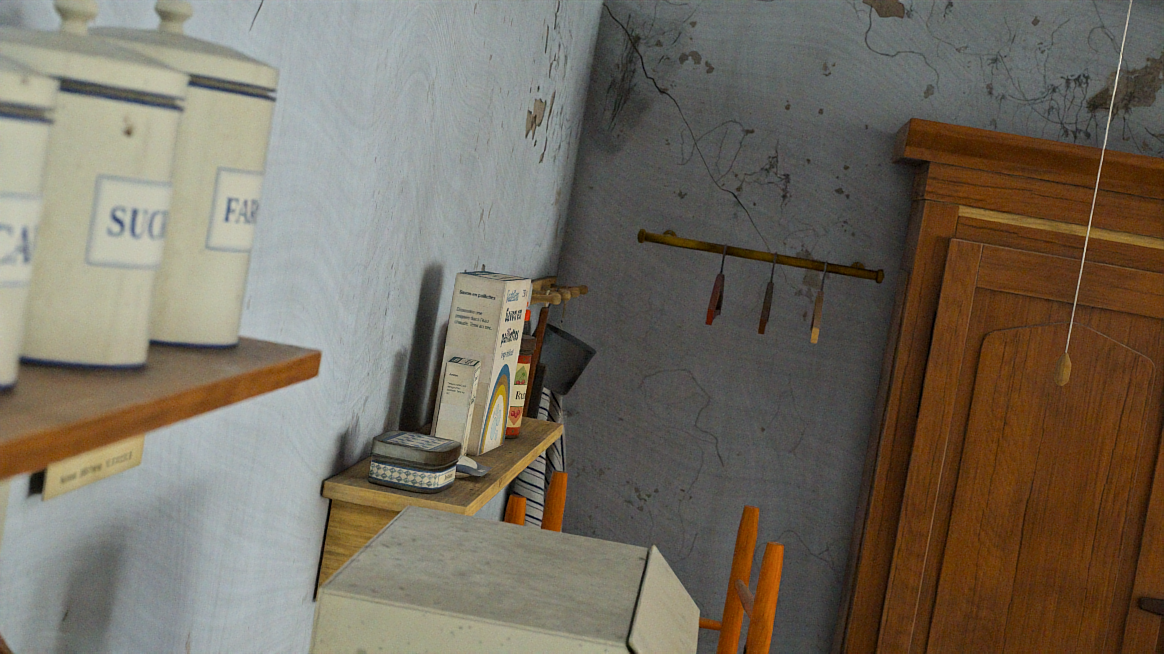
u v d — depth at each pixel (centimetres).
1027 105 426.5
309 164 205.6
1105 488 376.2
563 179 419.0
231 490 197.8
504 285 277.7
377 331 256.4
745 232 433.9
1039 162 373.7
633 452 439.1
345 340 238.6
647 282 436.7
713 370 436.0
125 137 102.4
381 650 145.3
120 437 94.6
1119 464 375.7
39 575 148.1
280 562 225.2
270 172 191.5
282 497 220.5
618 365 438.3
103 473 154.5
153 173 104.5
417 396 292.7
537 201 385.5
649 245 436.2
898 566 380.8
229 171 119.6
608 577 167.0
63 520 151.1
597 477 440.3
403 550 163.9
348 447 251.2
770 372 434.8
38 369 101.8
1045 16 425.3
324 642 145.6
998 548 378.9
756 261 433.9
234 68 118.6
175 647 187.7
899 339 383.3
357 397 251.4
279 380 122.9
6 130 88.2
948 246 378.1
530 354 302.9
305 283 212.8
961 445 379.4
